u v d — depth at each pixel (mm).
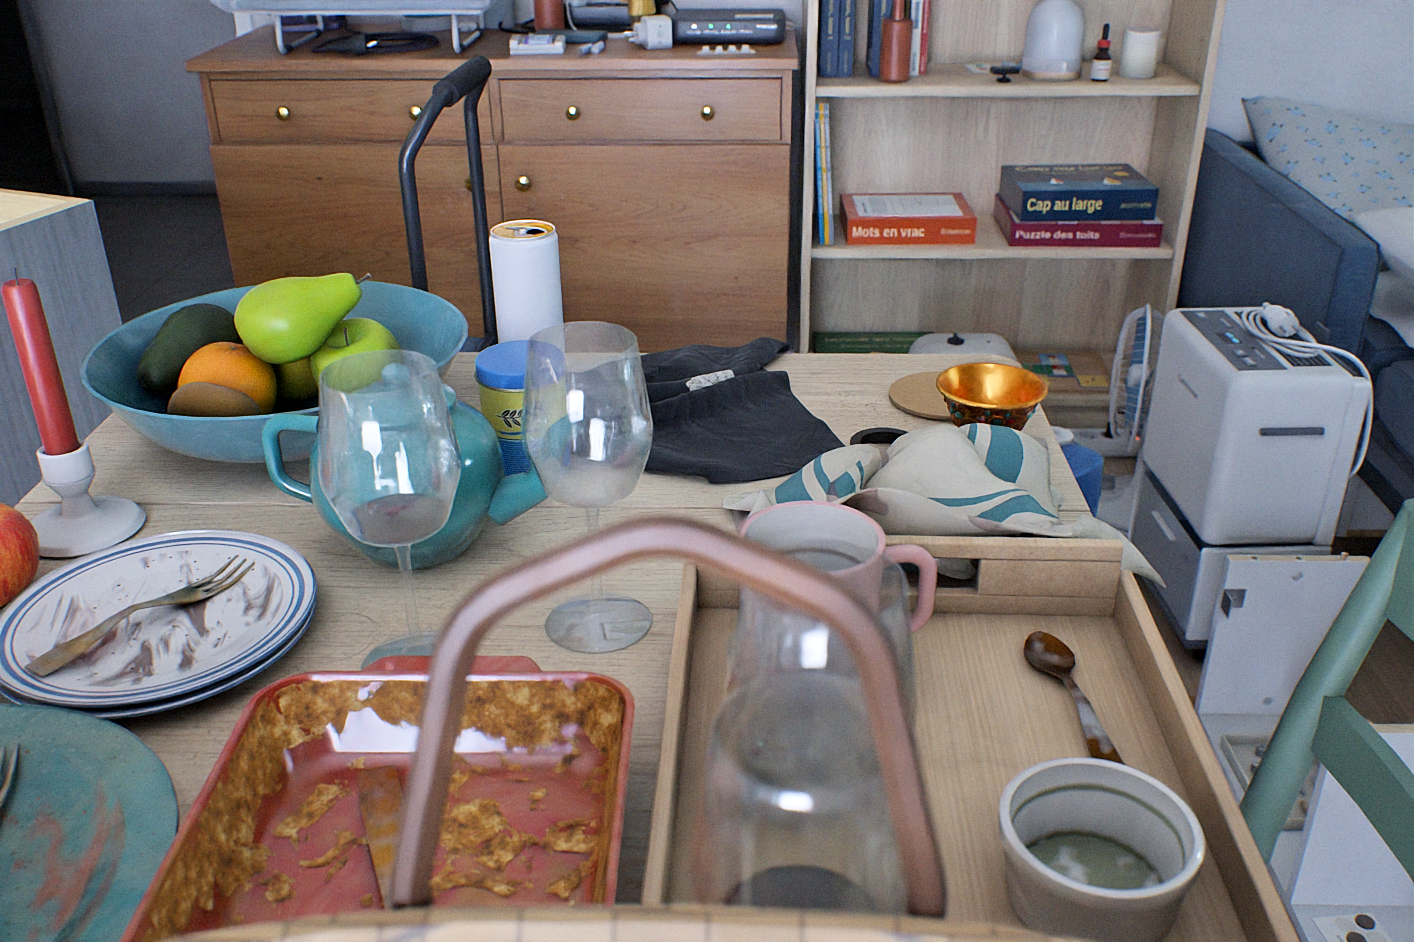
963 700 731
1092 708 706
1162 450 2036
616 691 667
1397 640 2050
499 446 881
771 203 2386
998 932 322
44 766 653
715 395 1085
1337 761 816
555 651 787
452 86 1255
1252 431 1800
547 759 685
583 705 678
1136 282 2804
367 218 2425
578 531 916
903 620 747
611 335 2518
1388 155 2451
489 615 313
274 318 996
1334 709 816
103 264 1223
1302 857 1506
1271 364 1804
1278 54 2643
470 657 318
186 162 4380
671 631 805
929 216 2586
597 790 664
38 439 1187
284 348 1007
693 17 2387
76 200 1199
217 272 3724
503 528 921
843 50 2491
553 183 2382
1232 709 1855
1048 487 936
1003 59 2640
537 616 821
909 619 745
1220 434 1819
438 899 602
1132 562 844
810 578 310
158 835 599
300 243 2452
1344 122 2520
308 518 937
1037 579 794
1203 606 1935
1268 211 2219
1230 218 2388
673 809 632
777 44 2386
